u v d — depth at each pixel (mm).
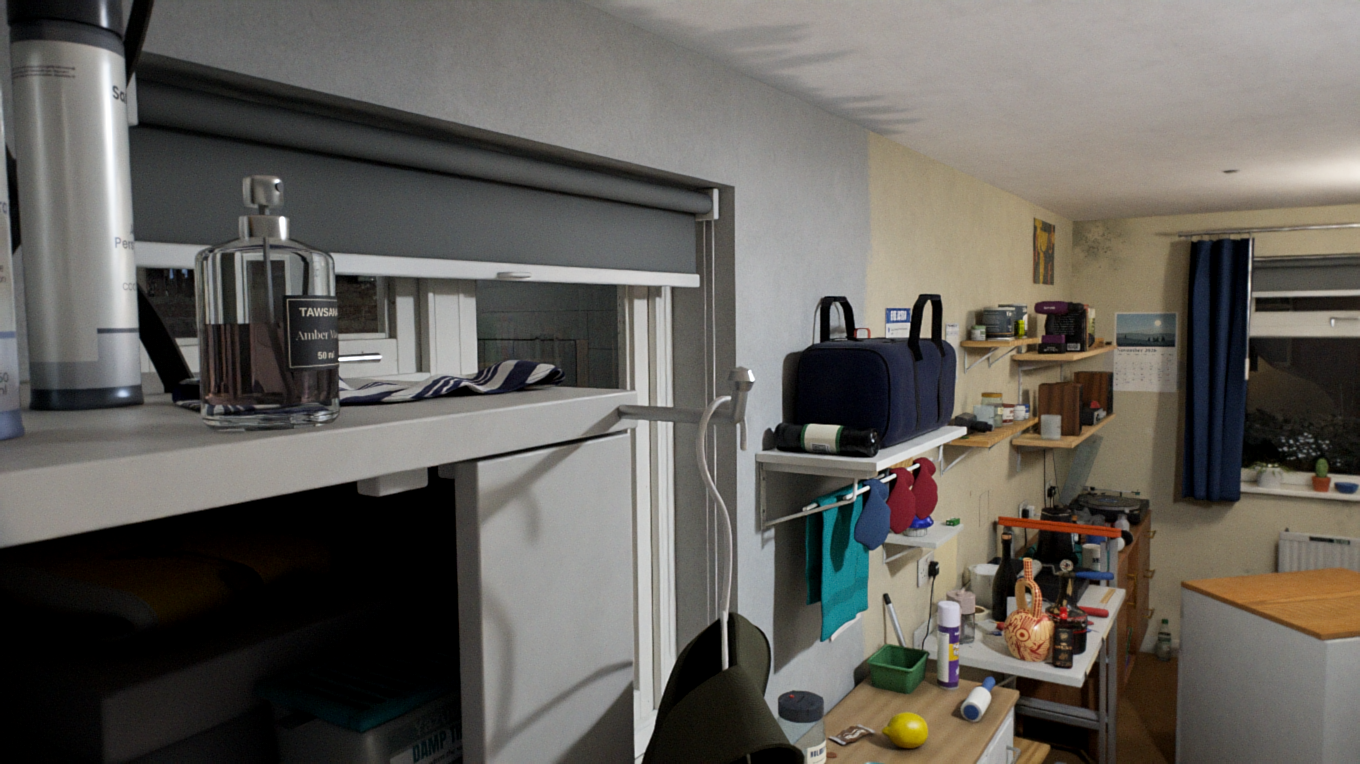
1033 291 4227
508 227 1399
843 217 2317
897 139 2586
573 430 484
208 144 1001
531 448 476
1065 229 4851
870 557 2542
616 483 524
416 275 1240
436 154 1224
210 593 520
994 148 2748
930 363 2124
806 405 2014
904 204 2702
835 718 2233
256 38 969
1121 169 3189
